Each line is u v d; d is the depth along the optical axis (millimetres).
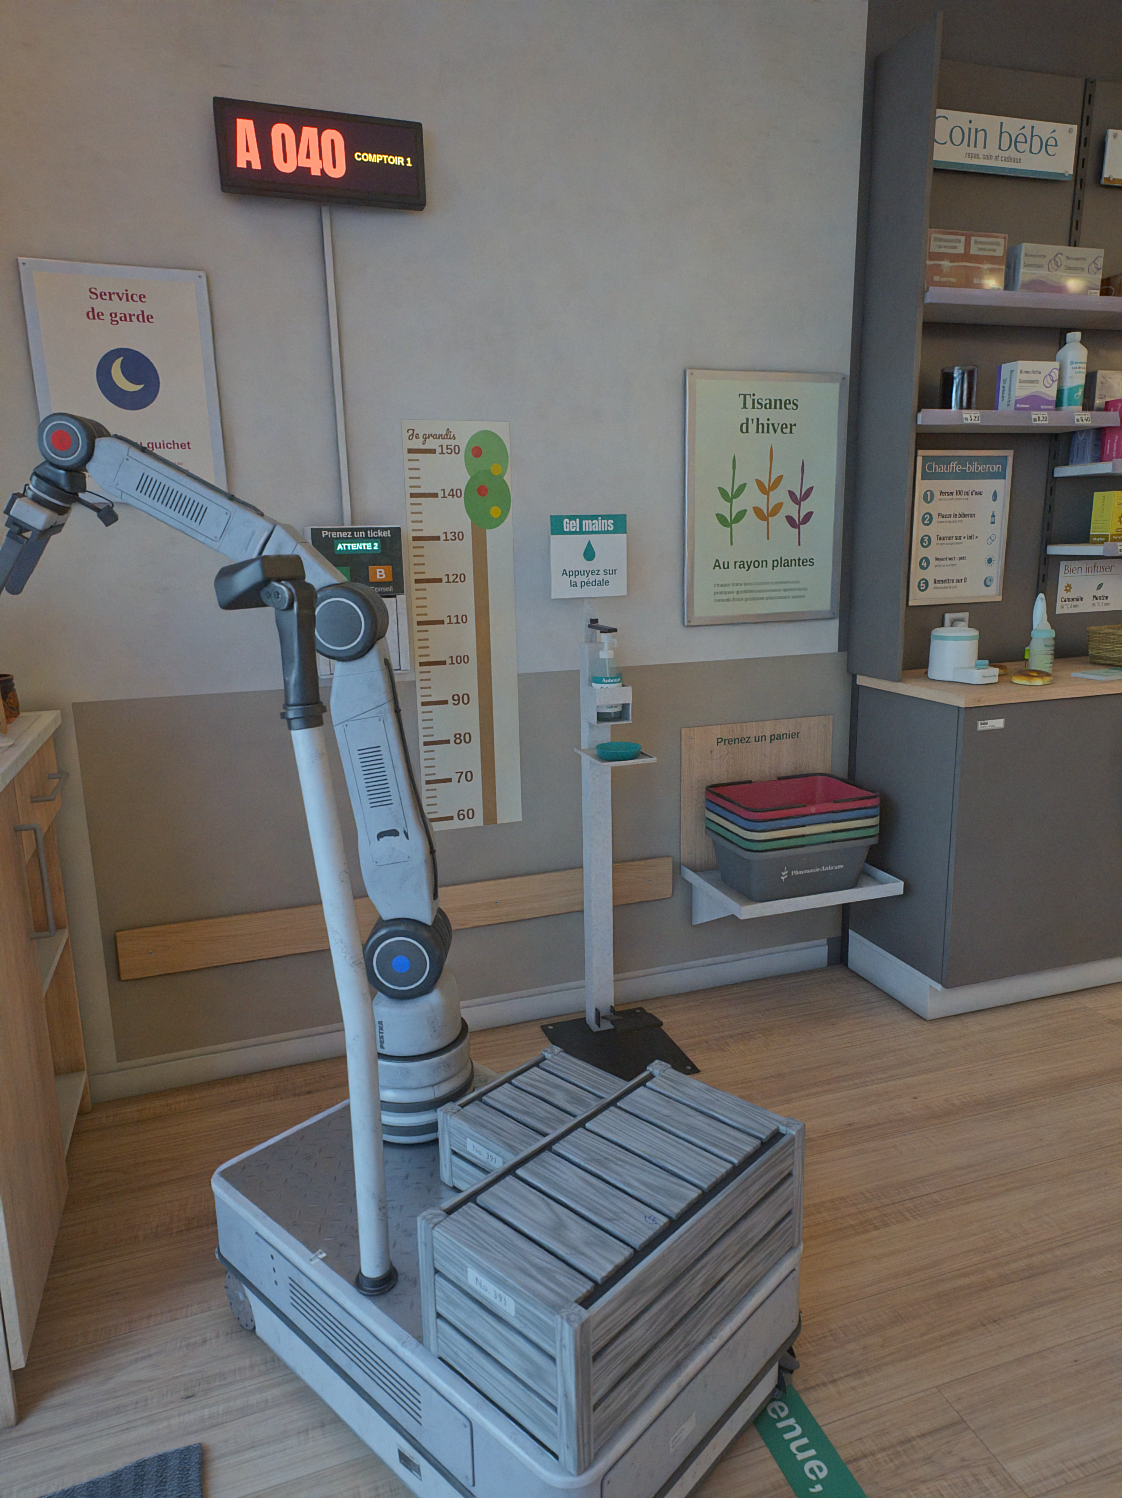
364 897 2473
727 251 2462
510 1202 1273
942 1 2520
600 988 2596
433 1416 1262
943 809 2509
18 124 1950
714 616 2632
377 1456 1389
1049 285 2562
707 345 2493
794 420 2596
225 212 2090
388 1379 1326
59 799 2155
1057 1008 2717
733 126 2407
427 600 2385
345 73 2114
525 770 2555
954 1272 1770
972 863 2513
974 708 2419
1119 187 2762
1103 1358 1592
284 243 2137
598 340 2400
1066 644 3022
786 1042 2558
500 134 2237
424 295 2250
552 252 2324
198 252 2088
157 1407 1536
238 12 2032
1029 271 2533
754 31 2380
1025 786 2520
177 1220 1946
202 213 2077
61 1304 1746
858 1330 1647
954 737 2447
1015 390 2553
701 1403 1280
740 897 2584
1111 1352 1603
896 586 2577
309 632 1251
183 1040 2401
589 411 2426
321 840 1279
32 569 1646
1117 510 2736
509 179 2262
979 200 2630
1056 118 2656
